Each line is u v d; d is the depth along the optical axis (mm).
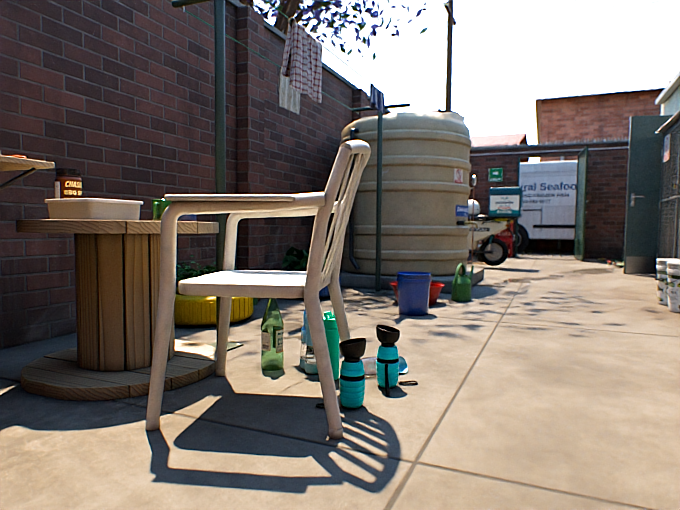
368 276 4643
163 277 1362
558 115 13393
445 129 4614
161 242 1355
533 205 11734
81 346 1820
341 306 1764
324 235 1345
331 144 5497
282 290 1367
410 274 3200
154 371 1374
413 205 4581
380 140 4312
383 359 1748
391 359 1744
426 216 4603
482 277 5616
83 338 1805
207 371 1873
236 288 1384
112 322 1777
